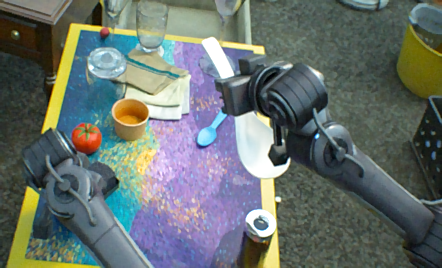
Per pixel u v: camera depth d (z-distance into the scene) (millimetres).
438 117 2655
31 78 2852
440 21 3187
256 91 902
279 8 3503
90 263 1077
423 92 3130
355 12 3586
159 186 1212
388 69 3270
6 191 2413
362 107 3038
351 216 2571
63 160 918
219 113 1357
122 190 1193
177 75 1406
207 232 1155
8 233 2289
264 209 1211
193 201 1199
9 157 2528
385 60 3319
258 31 3331
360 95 3096
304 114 833
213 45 1072
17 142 2587
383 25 3539
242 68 954
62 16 2006
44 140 919
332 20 3498
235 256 1129
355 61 3275
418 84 3122
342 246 2463
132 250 839
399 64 3235
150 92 1351
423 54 3023
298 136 879
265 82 939
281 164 938
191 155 1277
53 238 1100
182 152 1279
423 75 3077
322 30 3420
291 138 893
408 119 3027
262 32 3330
